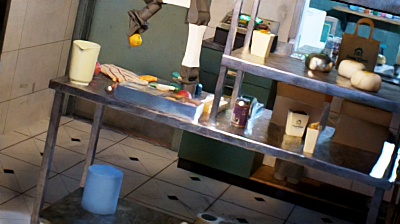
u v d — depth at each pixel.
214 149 5.238
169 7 5.820
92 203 3.722
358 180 3.029
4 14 4.950
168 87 3.722
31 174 4.708
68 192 4.555
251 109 3.481
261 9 5.477
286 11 5.419
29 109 5.584
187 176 5.259
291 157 3.114
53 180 4.689
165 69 5.853
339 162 3.105
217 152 5.232
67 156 5.155
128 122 5.971
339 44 5.459
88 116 6.078
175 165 5.432
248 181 5.232
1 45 4.999
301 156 3.100
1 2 4.953
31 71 5.474
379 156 3.314
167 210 4.599
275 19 5.447
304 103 3.620
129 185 4.873
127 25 5.938
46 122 5.778
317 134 3.136
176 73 3.814
